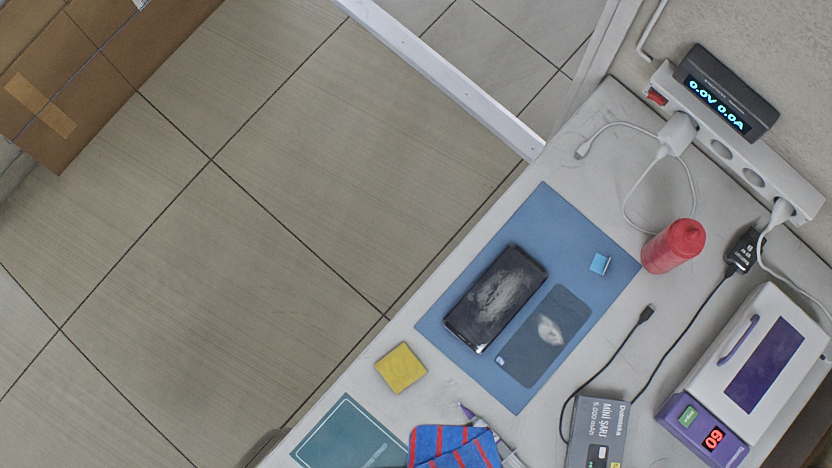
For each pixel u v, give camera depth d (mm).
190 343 2198
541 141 2295
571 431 1210
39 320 2210
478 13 2373
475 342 1238
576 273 1267
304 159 2293
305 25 2369
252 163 2292
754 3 915
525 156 2287
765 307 1187
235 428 2154
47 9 1847
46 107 2057
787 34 913
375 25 2363
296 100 2326
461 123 2309
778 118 1068
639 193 1293
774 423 1221
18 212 2270
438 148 2296
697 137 1191
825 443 1299
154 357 2190
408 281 2226
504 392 1234
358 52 2352
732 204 1289
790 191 1127
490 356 1244
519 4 2377
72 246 2250
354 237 2250
